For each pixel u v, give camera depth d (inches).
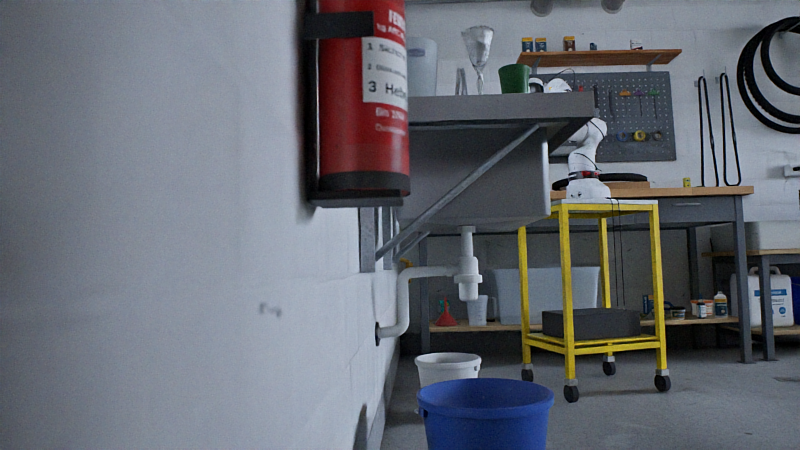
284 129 20.71
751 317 108.31
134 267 9.48
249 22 16.52
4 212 6.38
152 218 10.21
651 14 128.69
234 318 14.51
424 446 60.71
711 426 63.28
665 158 125.02
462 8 130.42
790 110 125.67
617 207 81.66
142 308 9.63
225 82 14.45
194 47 12.40
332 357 30.46
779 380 84.56
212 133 13.42
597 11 129.19
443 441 40.58
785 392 76.88
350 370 38.03
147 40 10.13
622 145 125.61
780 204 124.06
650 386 85.29
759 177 124.71
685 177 122.05
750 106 123.41
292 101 22.56
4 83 6.42
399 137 23.94
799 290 109.48
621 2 124.58
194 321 11.86
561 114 42.88
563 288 78.84
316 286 26.50
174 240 11.11
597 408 73.85
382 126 23.35
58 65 7.47
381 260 72.92
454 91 128.91
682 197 102.58
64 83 7.61
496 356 119.07
